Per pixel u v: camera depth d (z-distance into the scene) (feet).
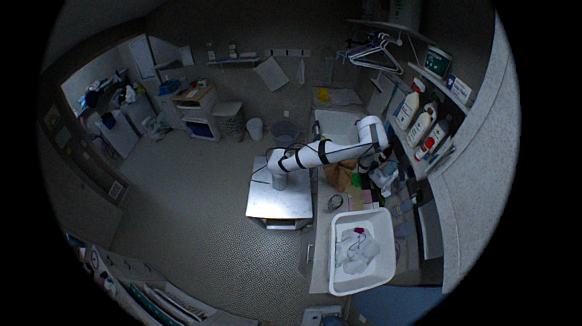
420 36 1.190
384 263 0.901
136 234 2.514
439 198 0.539
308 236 2.733
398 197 1.950
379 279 0.673
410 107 1.594
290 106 6.776
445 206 0.420
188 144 7.205
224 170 6.005
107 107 5.313
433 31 1.061
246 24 4.555
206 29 4.762
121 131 5.476
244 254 3.216
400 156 2.334
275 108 7.003
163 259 2.217
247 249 3.379
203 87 6.089
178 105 6.149
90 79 3.162
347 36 4.225
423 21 1.227
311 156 1.520
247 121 7.919
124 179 3.934
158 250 2.444
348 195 2.256
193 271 2.279
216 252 3.132
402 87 2.350
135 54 5.737
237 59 5.114
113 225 1.941
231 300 1.641
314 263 1.359
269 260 3.081
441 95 1.091
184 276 1.973
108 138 4.277
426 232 0.682
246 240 3.651
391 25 1.505
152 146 6.900
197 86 6.373
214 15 4.341
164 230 3.274
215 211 4.444
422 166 1.221
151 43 5.184
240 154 6.752
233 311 1.242
